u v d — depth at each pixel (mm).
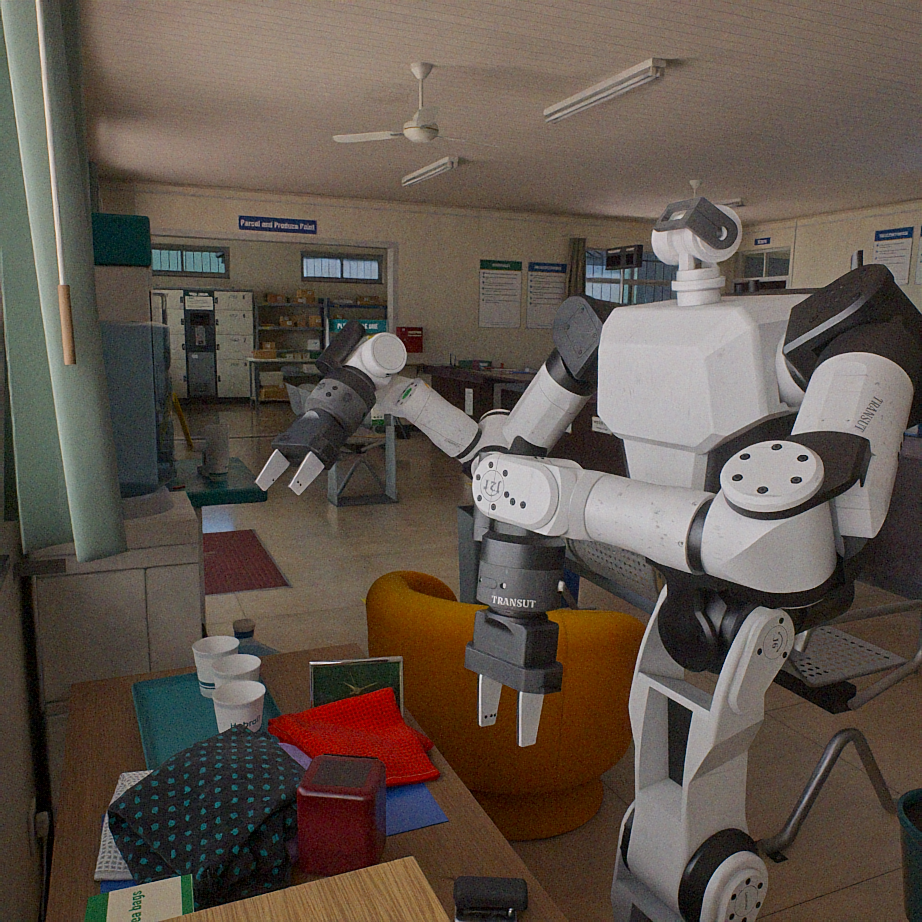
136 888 803
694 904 1054
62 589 1707
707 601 1046
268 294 13443
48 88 1183
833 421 683
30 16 1174
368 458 8287
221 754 972
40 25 1169
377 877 731
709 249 920
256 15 3965
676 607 1063
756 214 10480
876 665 2296
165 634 1808
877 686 2202
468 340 10490
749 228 11472
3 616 1475
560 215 10721
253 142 6775
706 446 914
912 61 4473
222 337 13216
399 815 1010
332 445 1157
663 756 1146
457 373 9265
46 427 1362
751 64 4570
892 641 3616
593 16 3904
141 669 1799
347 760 937
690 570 686
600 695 1995
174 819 896
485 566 818
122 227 2241
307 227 9441
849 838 2205
